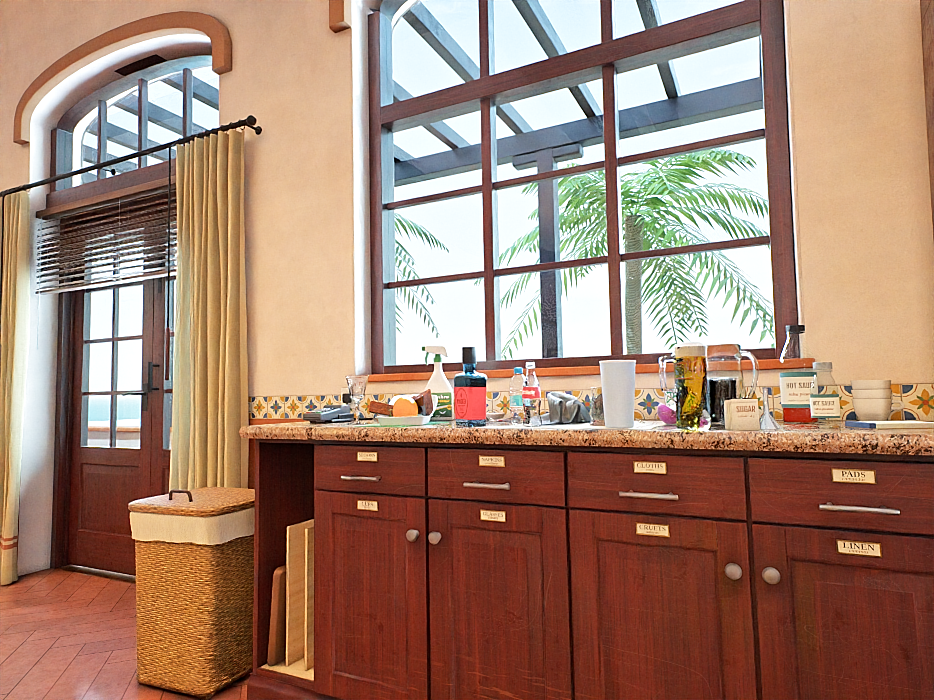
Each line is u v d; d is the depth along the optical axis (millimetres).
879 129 1643
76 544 3569
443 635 1611
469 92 2361
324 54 2570
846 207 1668
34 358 3542
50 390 3611
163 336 3315
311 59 2603
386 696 1683
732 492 1306
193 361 2701
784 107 1850
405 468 1692
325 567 1804
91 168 3131
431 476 1652
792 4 1756
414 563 1663
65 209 3432
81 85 3519
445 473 1633
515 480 1538
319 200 2544
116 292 3551
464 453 1609
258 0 2768
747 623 1282
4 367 3393
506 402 2099
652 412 1871
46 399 3589
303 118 2608
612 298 2080
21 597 3049
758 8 1899
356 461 1772
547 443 1482
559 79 2217
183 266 2739
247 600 2108
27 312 3404
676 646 1344
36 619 2735
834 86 1697
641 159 2074
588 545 1444
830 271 1677
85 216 3589
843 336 1655
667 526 1363
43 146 3647
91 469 3557
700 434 1321
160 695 2002
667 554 1367
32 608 2882
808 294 1698
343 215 2481
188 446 2707
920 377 1574
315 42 2597
